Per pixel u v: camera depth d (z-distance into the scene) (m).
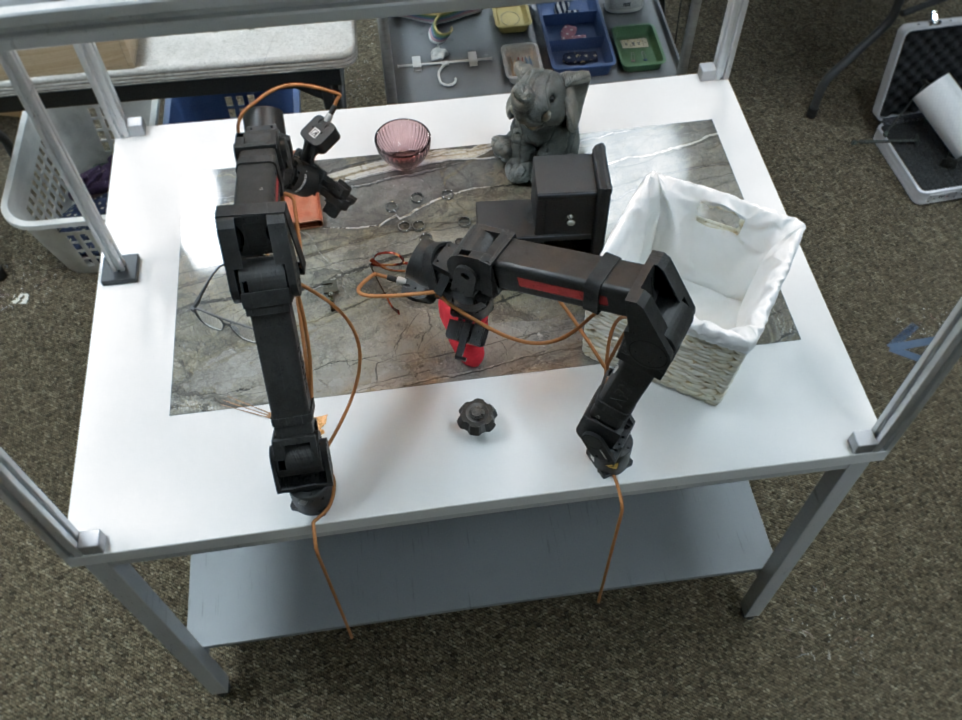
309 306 1.588
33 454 2.362
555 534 1.980
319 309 1.584
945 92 2.770
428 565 1.943
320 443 1.298
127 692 2.028
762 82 3.154
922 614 2.113
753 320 1.308
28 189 2.609
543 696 2.015
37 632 2.104
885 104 2.923
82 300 2.641
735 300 1.554
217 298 1.599
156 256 1.654
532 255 1.115
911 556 2.192
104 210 2.707
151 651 2.078
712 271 1.550
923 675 2.036
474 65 2.440
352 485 1.395
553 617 2.112
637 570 1.934
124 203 1.727
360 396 1.485
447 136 1.827
